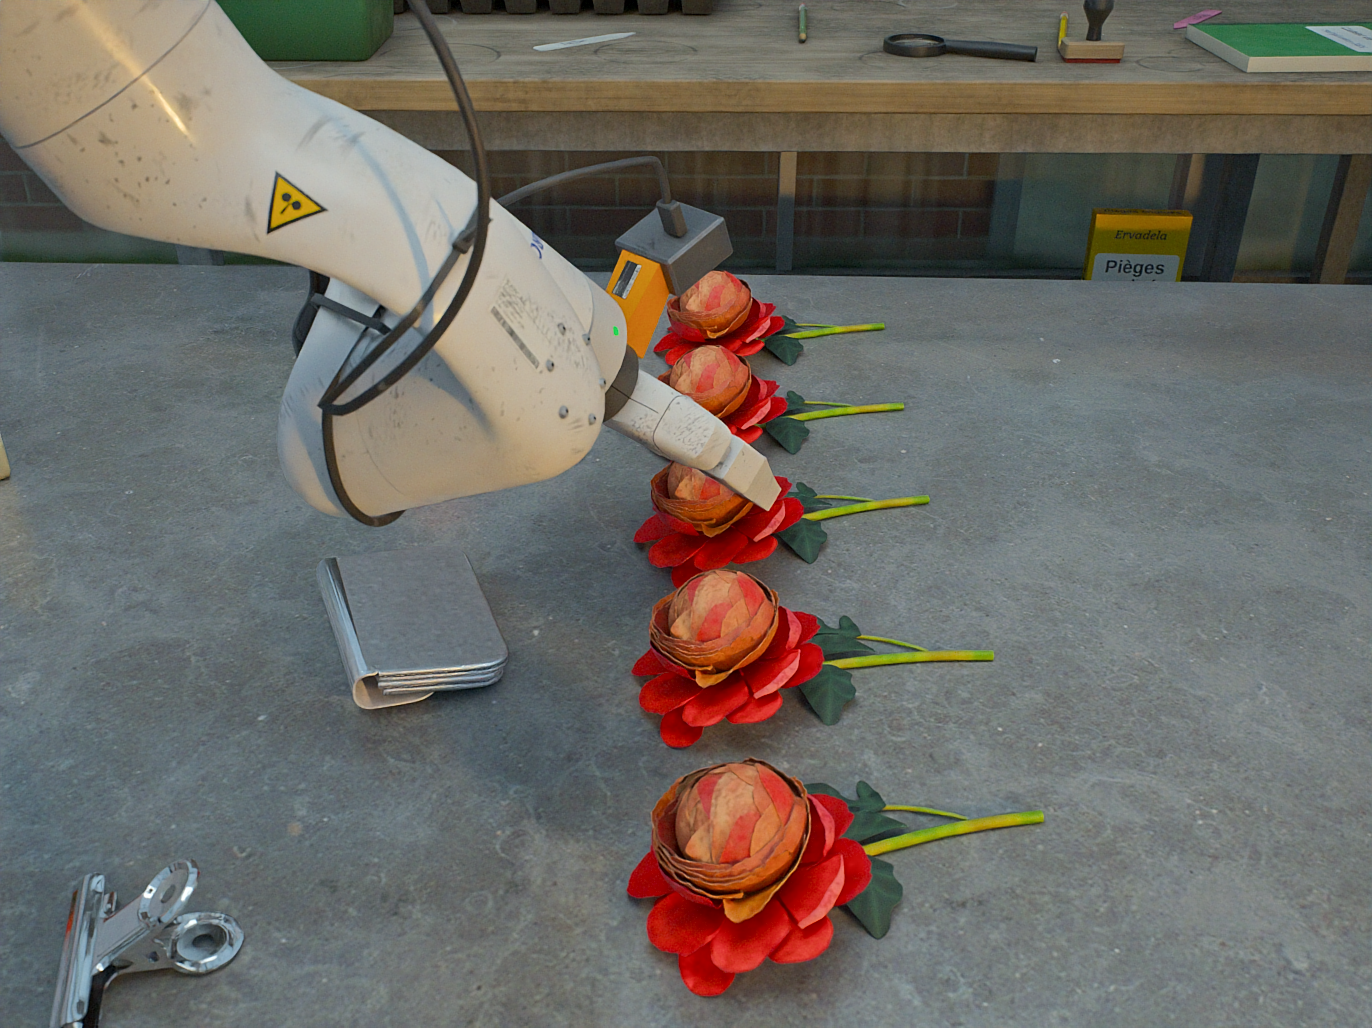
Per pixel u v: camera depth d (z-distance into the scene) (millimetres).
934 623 740
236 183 447
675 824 558
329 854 591
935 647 721
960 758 645
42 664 707
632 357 675
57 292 1149
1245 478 878
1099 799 621
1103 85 1200
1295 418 952
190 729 662
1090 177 3851
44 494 857
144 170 439
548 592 765
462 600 722
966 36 1356
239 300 1134
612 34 1354
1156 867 585
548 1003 524
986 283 1171
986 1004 524
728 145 1265
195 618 742
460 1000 525
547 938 551
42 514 836
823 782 631
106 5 416
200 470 884
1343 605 755
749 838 522
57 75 418
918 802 620
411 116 1253
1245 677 699
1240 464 894
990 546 807
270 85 465
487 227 428
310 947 547
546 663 708
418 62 1255
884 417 952
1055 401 974
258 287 1159
